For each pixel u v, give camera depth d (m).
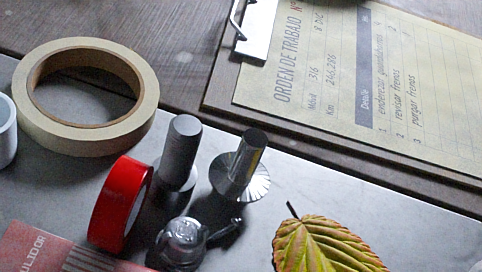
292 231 0.379
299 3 0.555
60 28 0.458
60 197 0.356
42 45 0.415
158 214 0.366
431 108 0.498
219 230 0.364
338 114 0.462
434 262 0.393
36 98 0.403
